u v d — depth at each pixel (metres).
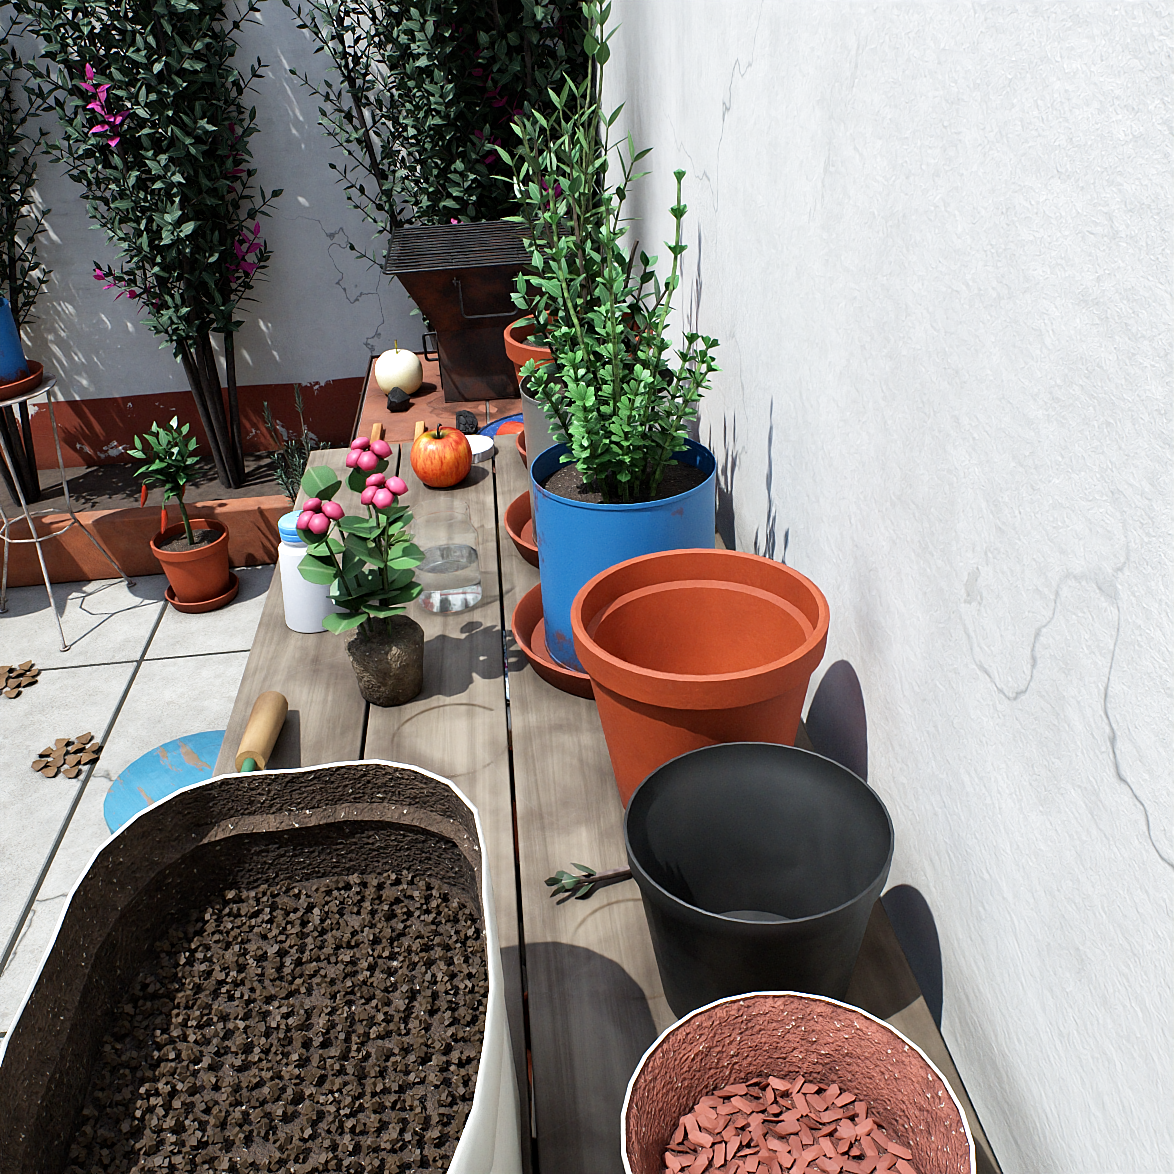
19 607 2.739
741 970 0.602
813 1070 0.580
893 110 0.655
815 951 0.596
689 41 1.250
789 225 0.905
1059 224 0.477
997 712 0.587
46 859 1.954
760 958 0.593
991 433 0.563
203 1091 0.504
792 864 0.720
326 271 2.961
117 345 3.004
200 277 2.608
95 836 1.997
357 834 0.605
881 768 0.795
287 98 2.754
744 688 0.706
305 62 2.719
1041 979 0.564
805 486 0.931
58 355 3.003
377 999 0.536
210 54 2.501
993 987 0.627
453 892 0.603
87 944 0.523
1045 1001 0.562
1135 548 0.441
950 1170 0.506
